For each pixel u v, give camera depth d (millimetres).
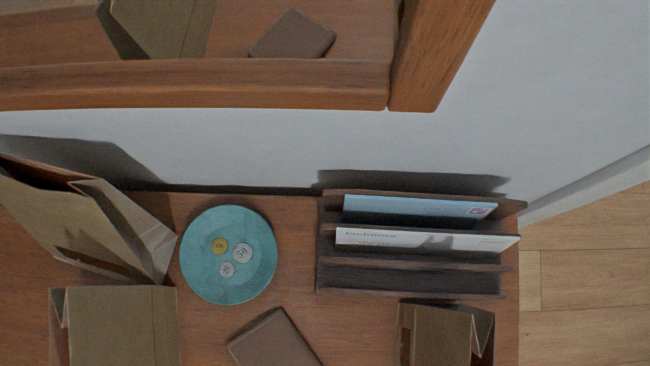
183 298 649
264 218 674
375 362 628
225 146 514
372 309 645
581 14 235
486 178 622
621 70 293
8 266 658
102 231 490
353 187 703
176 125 448
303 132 461
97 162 597
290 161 569
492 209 549
